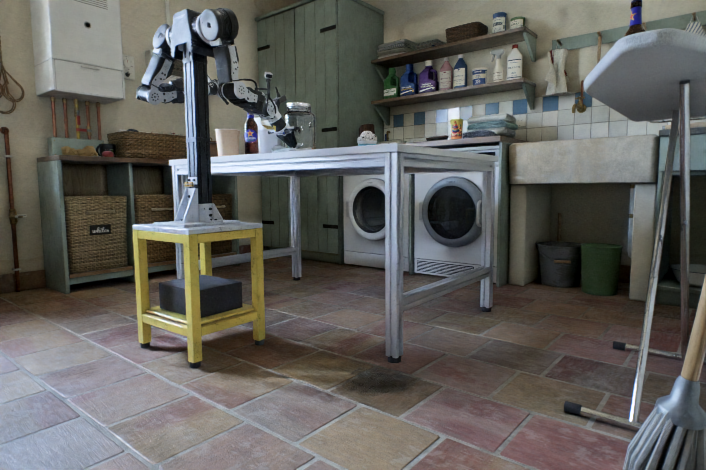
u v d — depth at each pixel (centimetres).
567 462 102.7
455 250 300.4
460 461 103.3
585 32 294.8
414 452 106.8
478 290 272.7
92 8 275.6
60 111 292.1
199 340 157.7
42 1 262.7
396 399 133.6
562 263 275.0
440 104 363.1
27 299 257.7
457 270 300.4
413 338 187.5
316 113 366.0
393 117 391.0
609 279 254.5
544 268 283.3
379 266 340.9
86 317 221.2
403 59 362.6
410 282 296.9
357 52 366.4
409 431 116.0
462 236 292.1
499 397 134.4
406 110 383.2
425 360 163.2
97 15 277.9
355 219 347.1
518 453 106.3
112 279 312.7
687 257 134.7
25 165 279.4
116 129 318.8
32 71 279.5
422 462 103.0
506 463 102.4
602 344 178.6
